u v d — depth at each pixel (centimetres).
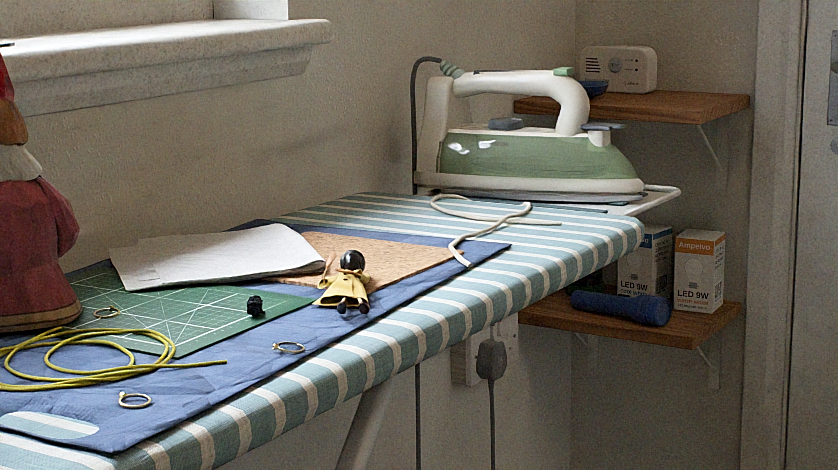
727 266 210.1
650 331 195.2
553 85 156.7
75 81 122.0
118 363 93.5
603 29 213.5
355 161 165.7
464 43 185.9
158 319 103.5
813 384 206.3
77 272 119.9
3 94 98.6
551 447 225.1
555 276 121.8
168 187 136.9
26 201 99.5
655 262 207.9
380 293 110.8
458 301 109.3
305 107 155.6
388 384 128.2
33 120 120.6
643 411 222.9
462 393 196.0
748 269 206.5
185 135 138.3
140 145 132.7
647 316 196.0
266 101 149.3
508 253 125.4
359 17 163.2
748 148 204.6
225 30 137.0
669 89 209.5
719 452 217.0
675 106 189.7
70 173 125.1
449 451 194.4
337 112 161.3
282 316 104.5
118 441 78.4
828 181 199.0
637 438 224.5
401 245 126.9
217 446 82.2
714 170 208.1
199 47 132.8
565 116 156.6
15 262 99.6
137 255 123.1
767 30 197.8
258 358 94.0
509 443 211.1
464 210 145.8
